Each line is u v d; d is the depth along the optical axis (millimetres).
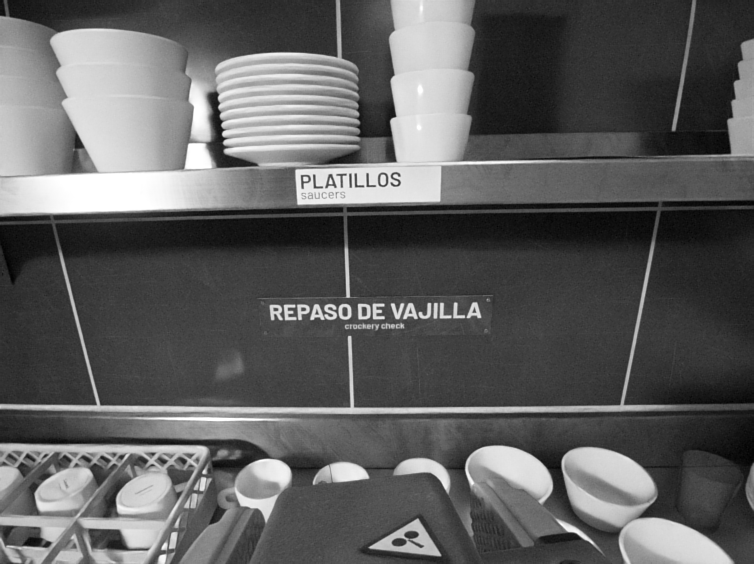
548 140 536
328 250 605
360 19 514
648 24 503
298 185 283
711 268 592
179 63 388
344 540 56
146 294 637
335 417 662
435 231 591
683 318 617
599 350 638
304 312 632
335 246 603
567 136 533
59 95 412
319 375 668
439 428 655
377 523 60
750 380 644
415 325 631
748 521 552
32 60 381
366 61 528
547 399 667
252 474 615
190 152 557
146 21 522
